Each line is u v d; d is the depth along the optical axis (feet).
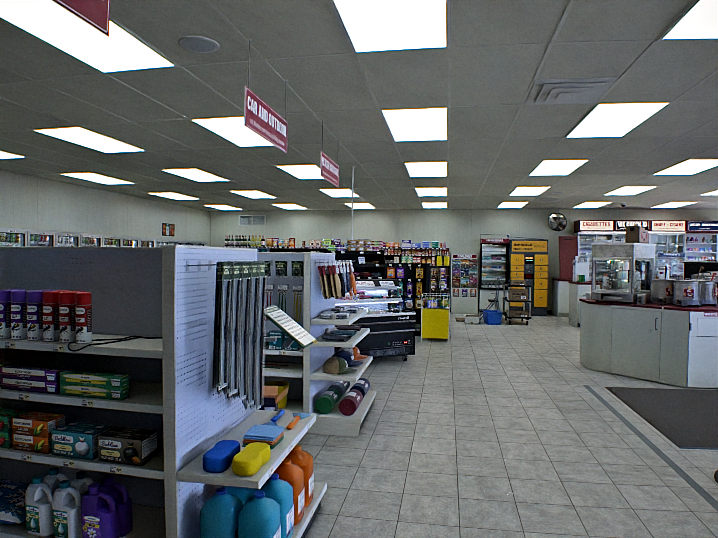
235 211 45.813
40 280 8.088
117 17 8.658
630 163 21.338
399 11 8.487
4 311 7.195
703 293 18.135
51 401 6.826
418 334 28.885
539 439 12.230
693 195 31.054
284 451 7.072
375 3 8.222
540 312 39.678
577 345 25.944
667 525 8.022
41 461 6.762
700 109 13.435
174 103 13.760
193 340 6.711
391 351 21.399
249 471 6.185
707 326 16.867
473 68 11.062
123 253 7.799
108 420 7.891
